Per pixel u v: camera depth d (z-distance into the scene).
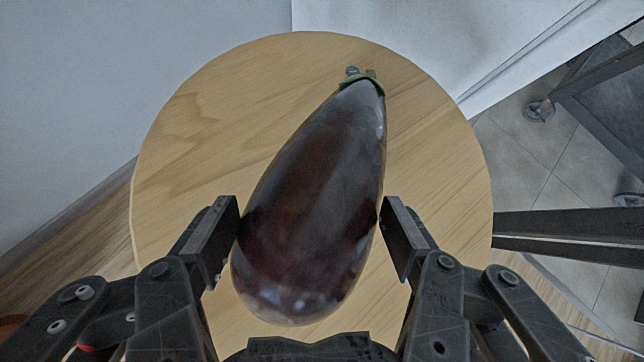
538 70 0.372
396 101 0.212
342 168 0.104
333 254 0.093
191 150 0.172
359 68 0.213
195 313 0.054
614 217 0.206
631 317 0.925
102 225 0.702
